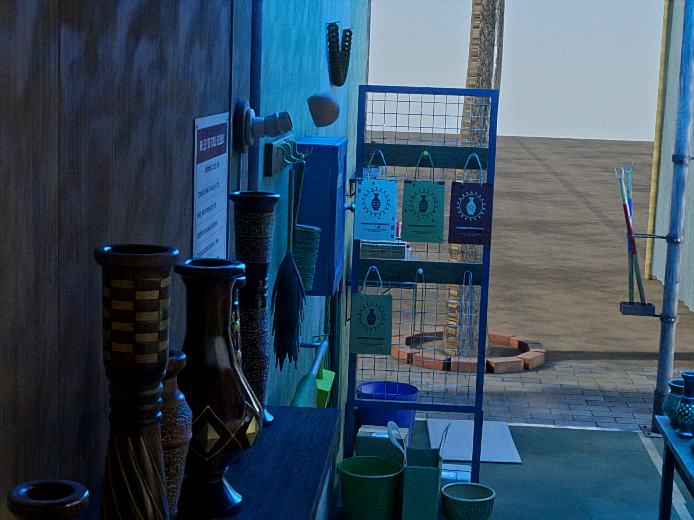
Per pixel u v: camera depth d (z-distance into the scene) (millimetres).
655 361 8045
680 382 3696
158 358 969
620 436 6350
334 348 4424
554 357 8055
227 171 2149
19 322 1090
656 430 6398
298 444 1562
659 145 11084
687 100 6145
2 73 1019
